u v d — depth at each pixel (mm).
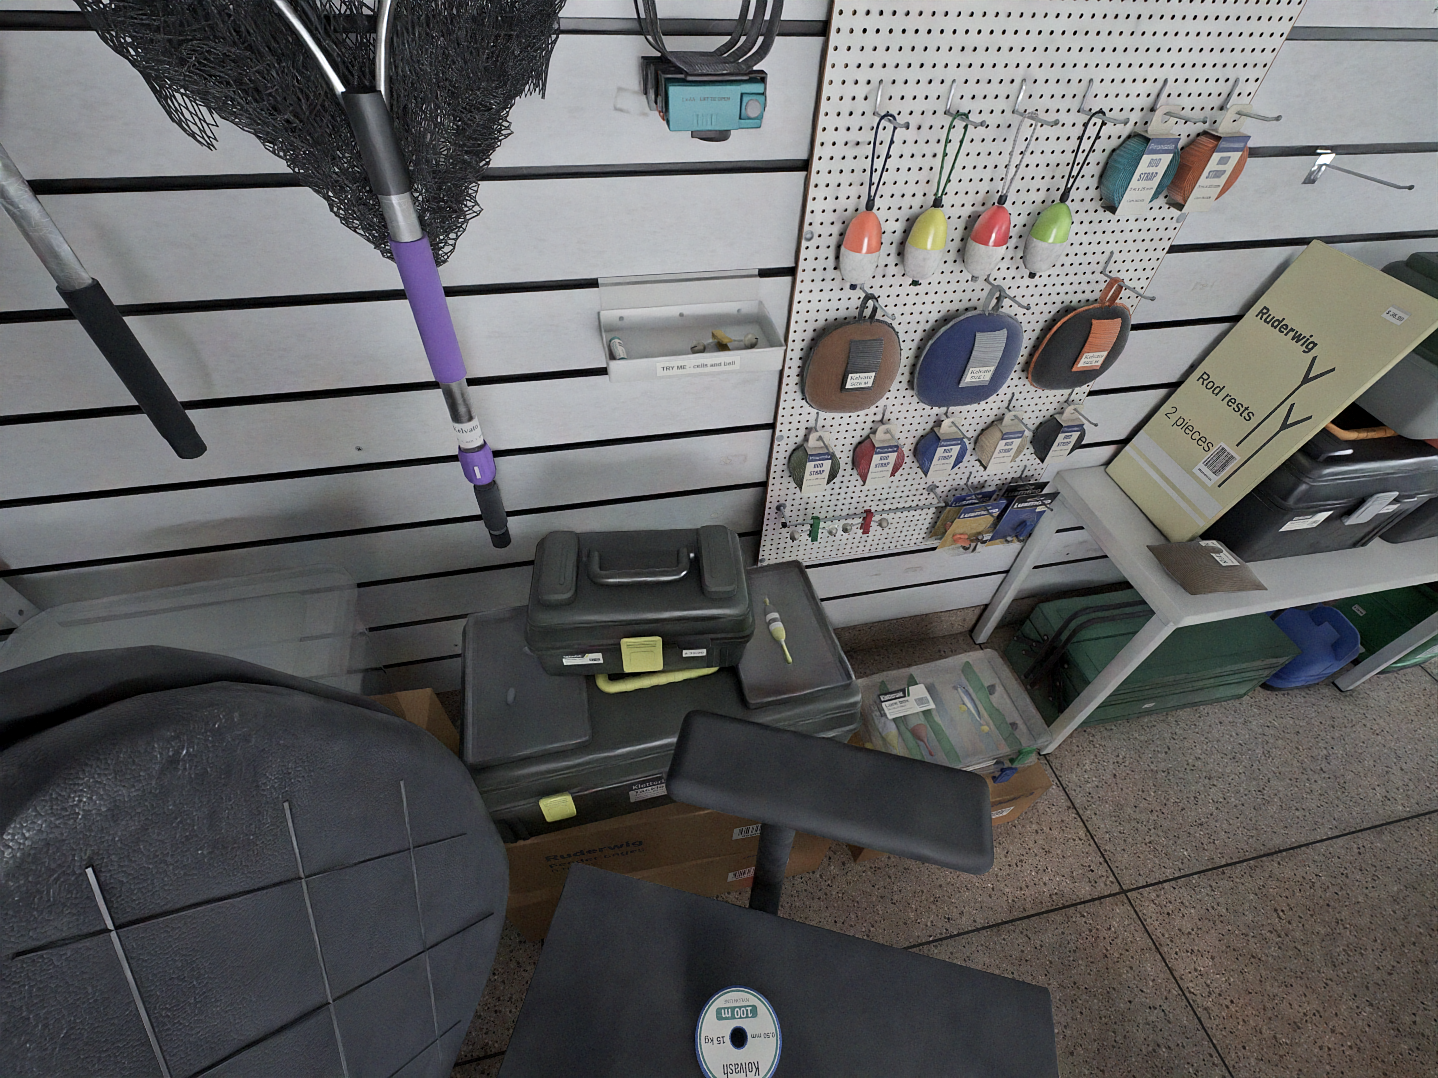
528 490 880
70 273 502
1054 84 623
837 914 1069
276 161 551
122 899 212
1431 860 1167
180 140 527
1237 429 900
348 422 746
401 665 1107
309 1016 304
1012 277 778
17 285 577
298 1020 297
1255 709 1368
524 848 757
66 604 854
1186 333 927
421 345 698
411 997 389
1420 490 887
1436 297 774
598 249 663
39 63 477
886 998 547
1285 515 869
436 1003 419
